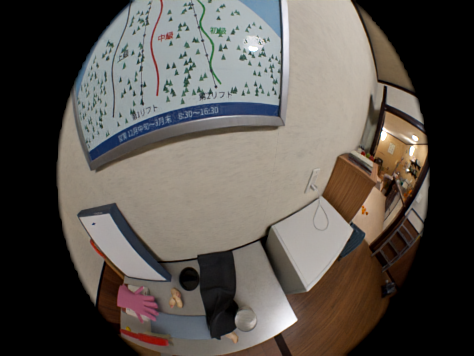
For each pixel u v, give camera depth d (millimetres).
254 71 138
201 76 118
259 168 267
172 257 345
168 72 93
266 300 266
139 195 172
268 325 179
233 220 337
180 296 229
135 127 106
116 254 143
